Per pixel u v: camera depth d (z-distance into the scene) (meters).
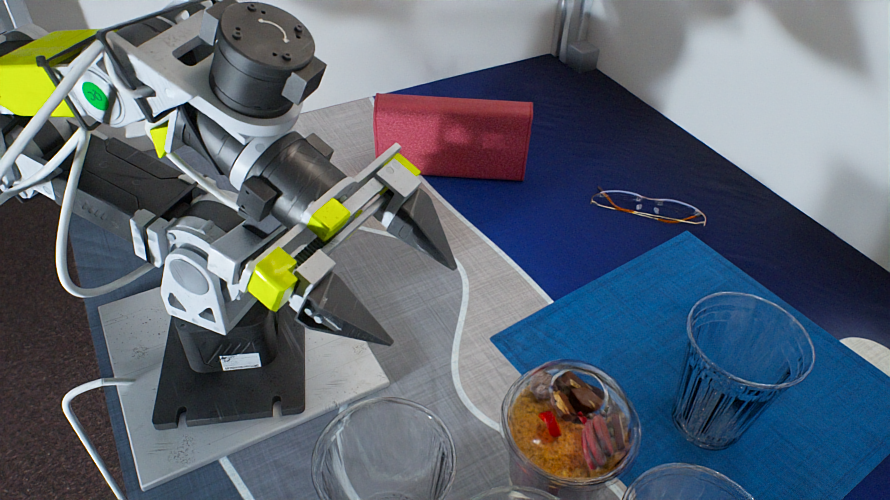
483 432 0.594
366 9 0.921
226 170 0.447
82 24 0.757
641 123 0.987
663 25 0.952
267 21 0.402
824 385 0.646
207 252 0.518
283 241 0.417
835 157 0.784
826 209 0.816
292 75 0.395
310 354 0.640
